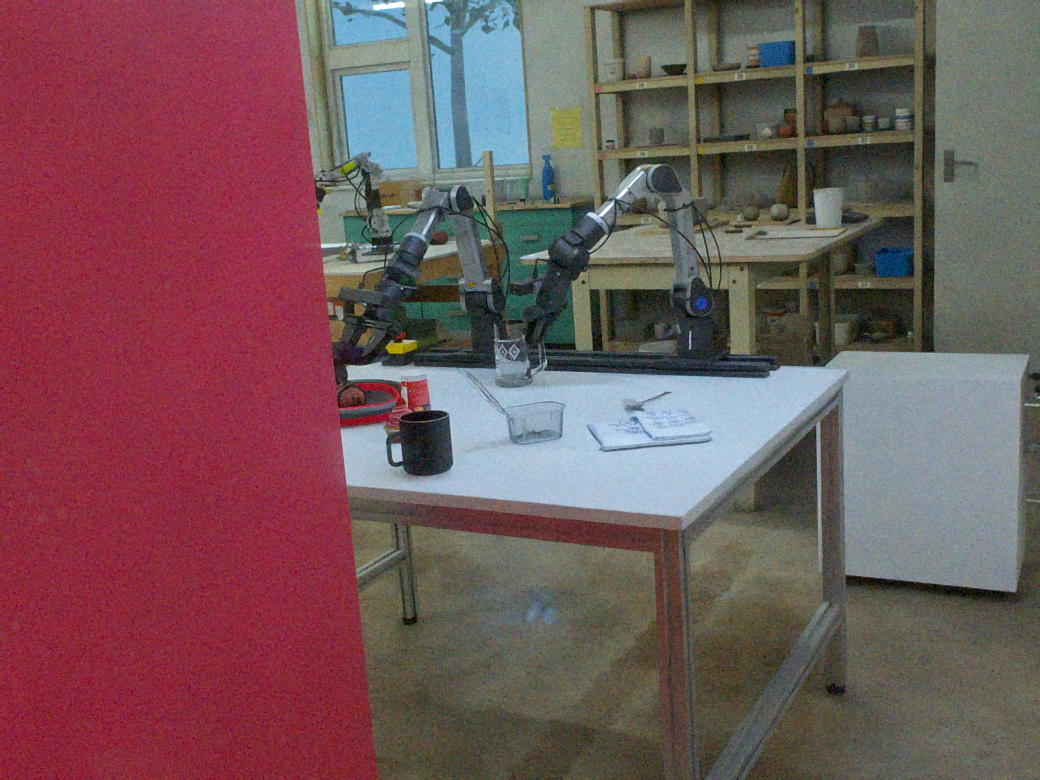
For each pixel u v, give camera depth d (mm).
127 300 1337
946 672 2739
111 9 1300
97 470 1309
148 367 1369
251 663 1550
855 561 3241
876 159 6239
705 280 3850
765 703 2209
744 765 2018
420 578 3565
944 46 5477
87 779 1315
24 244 1212
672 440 2040
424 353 2938
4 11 1181
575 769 2435
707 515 1813
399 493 1900
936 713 2558
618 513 1717
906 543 3166
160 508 1395
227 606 1504
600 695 2746
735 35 6441
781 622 3072
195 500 1446
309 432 1637
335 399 1687
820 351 4897
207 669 1477
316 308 1640
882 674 2751
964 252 5636
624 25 6723
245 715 1544
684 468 1901
